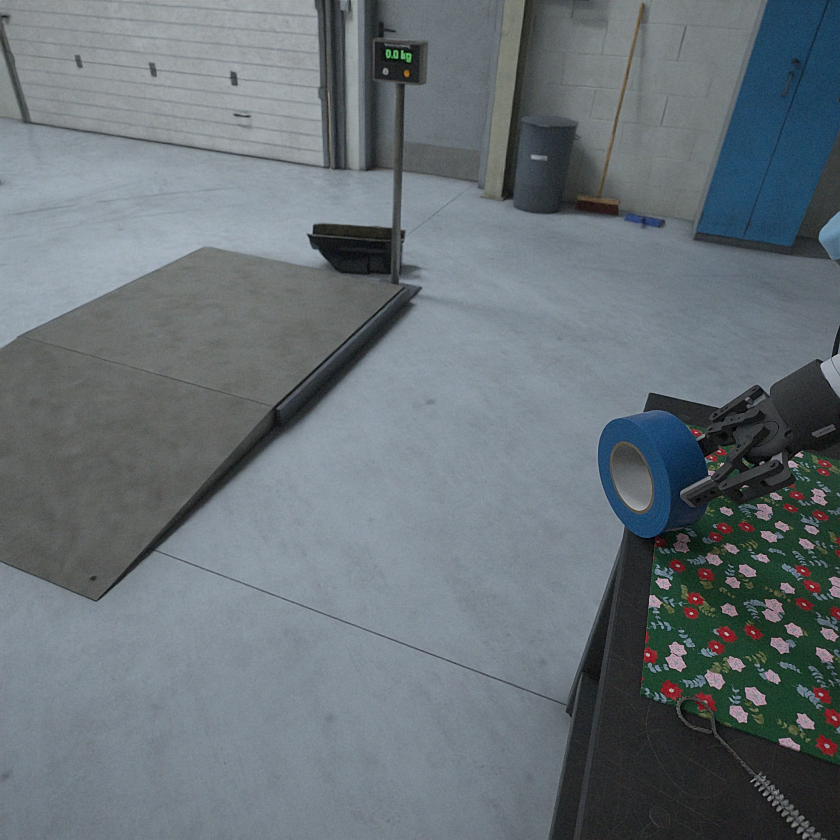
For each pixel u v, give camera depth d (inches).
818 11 131.60
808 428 21.40
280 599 63.41
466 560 68.92
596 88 171.48
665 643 23.35
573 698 52.70
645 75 165.66
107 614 60.96
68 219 155.47
